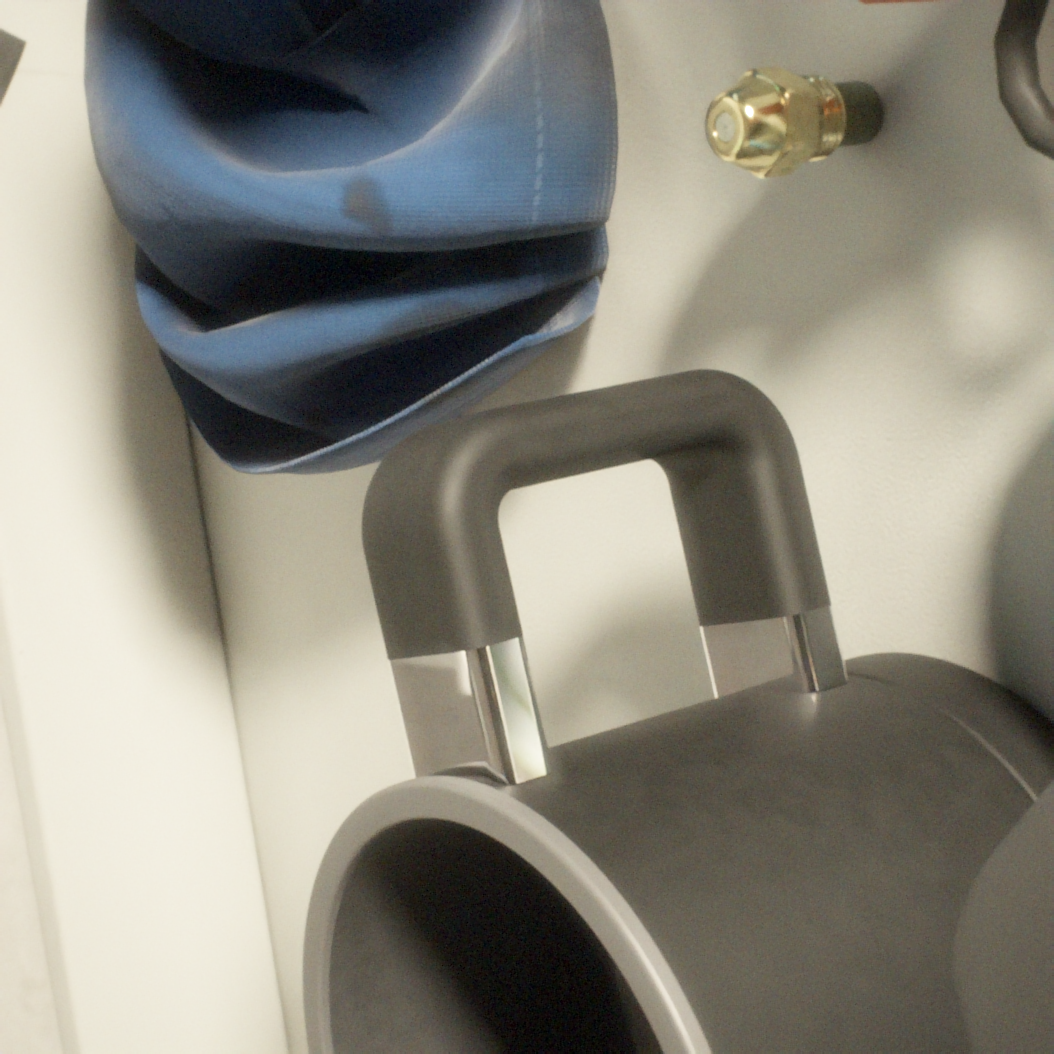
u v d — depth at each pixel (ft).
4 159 1.809
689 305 1.372
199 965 1.925
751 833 1.056
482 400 1.566
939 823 1.103
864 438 1.273
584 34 1.361
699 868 1.028
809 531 1.207
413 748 1.130
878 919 1.048
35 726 1.831
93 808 1.863
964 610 1.236
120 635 1.876
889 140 1.215
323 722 1.830
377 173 1.346
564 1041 1.307
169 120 1.376
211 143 1.399
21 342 1.820
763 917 1.020
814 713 1.166
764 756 1.115
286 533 1.820
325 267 1.511
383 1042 1.246
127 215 1.416
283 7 1.428
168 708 1.904
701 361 1.373
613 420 1.137
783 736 1.137
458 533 1.075
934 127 1.188
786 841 1.059
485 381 1.408
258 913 1.960
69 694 1.849
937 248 1.202
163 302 1.478
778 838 1.059
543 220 1.349
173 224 1.392
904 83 1.199
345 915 1.201
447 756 1.106
